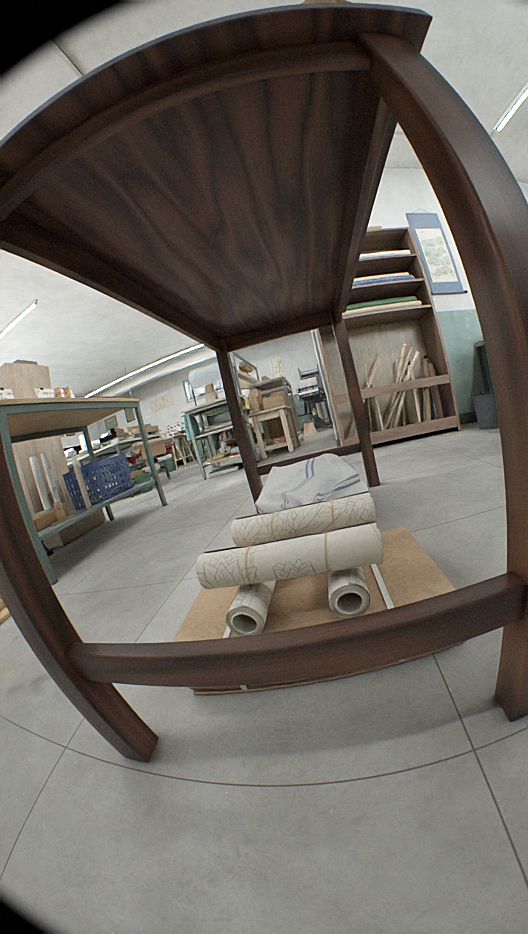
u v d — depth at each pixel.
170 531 1.374
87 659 0.209
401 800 0.191
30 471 1.591
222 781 0.232
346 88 0.146
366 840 0.153
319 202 0.423
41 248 0.206
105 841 0.107
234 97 0.134
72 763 0.207
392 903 0.079
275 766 0.255
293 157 0.281
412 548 0.531
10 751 0.170
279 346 8.134
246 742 0.292
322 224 0.508
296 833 0.167
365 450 1.285
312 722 0.316
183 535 1.258
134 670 0.211
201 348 7.115
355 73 0.119
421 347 2.502
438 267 2.315
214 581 0.391
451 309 2.441
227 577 0.387
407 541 0.562
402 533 0.600
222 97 0.128
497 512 0.776
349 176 0.351
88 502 1.448
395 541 0.574
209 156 0.232
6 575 0.171
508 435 0.197
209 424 3.511
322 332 2.355
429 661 0.376
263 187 0.343
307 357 8.255
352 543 0.372
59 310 2.596
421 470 1.407
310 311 1.107
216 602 0.488
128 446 4.245
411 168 1.994
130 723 0.256
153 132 0.145
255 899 0.086
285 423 3.472
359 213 0.409
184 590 0.745
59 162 0.089
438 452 1.713
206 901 0.073
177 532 1.328
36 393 1.401
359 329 2.445
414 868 0.113
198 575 0.391
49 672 0.202
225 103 0.140
